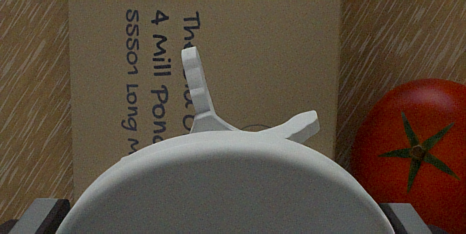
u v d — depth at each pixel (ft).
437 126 0.792
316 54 0.793
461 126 0.784
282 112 0.820
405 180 0.799
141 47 0.869
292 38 0.799
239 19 0.817
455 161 0.776
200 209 0.378
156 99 0.875
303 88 0.806
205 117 0.534
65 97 0.973
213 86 0.845
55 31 0.978
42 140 0.970
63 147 0.969
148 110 0.882
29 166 0.968
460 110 0.792
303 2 0.786
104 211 0.375
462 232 0.797
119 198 0.372
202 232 0.385
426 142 0.794
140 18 0.861
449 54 0.970
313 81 0.800
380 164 0.813
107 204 0.373
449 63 0.969
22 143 0.970
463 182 0.770
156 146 0.384
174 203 0.375
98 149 0.920
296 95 0.810
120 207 0.374
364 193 0.384
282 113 0.821
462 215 0.778
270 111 0.825
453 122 0.787
